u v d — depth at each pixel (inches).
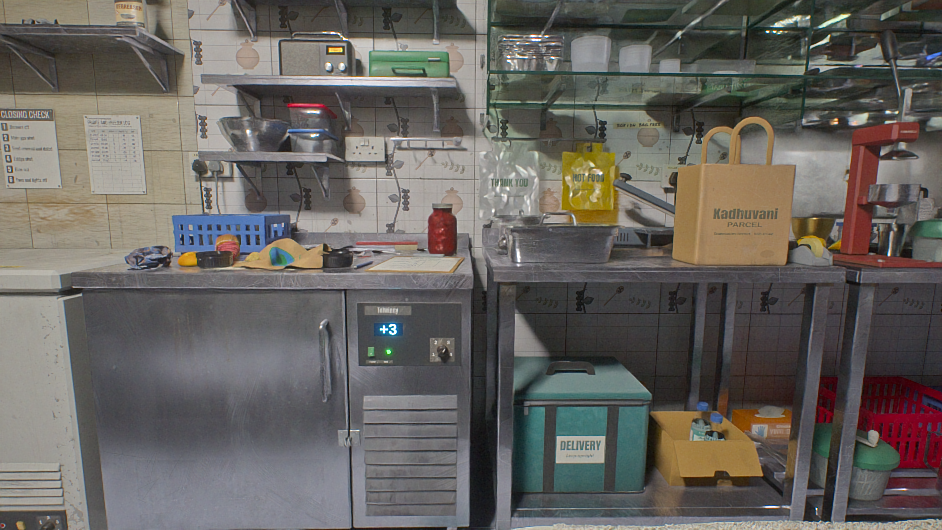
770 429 68.69
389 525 49.87
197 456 48.08
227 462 48.25
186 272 44.84
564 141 70.37
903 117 46.98
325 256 48.25
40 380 46.98
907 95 46.69
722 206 46.08
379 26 67.52
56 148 68.62
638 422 53.12
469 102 69.26
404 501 49.04
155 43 62.37
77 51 65.97
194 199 70.27
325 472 48.66
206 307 45.97
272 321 46.32
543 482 53.80
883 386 73.37
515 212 68.35
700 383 76.21
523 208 68.32
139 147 68.87
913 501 54.56
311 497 49.01
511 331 47.03
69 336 47.02
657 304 74.20
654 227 66.06
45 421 47.59
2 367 46.71
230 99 68.42
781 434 68.84
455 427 48.30
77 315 47.99
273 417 47.70
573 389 53.68
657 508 51.75
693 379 72.74
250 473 48.48
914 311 75.36
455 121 69.59
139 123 68.41
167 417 47.43
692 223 47.44
